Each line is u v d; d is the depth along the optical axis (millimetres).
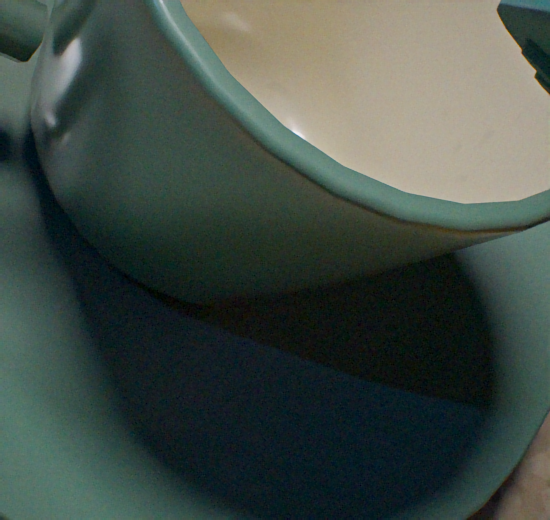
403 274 204
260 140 136
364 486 183
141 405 178
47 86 169
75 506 163
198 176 147
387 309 200
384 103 193
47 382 173
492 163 172
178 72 137
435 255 157
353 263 156
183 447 177
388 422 191
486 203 145
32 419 168
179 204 155
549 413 215
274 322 191
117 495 167
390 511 182
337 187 137
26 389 170
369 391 193
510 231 146
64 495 163
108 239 173
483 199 163
